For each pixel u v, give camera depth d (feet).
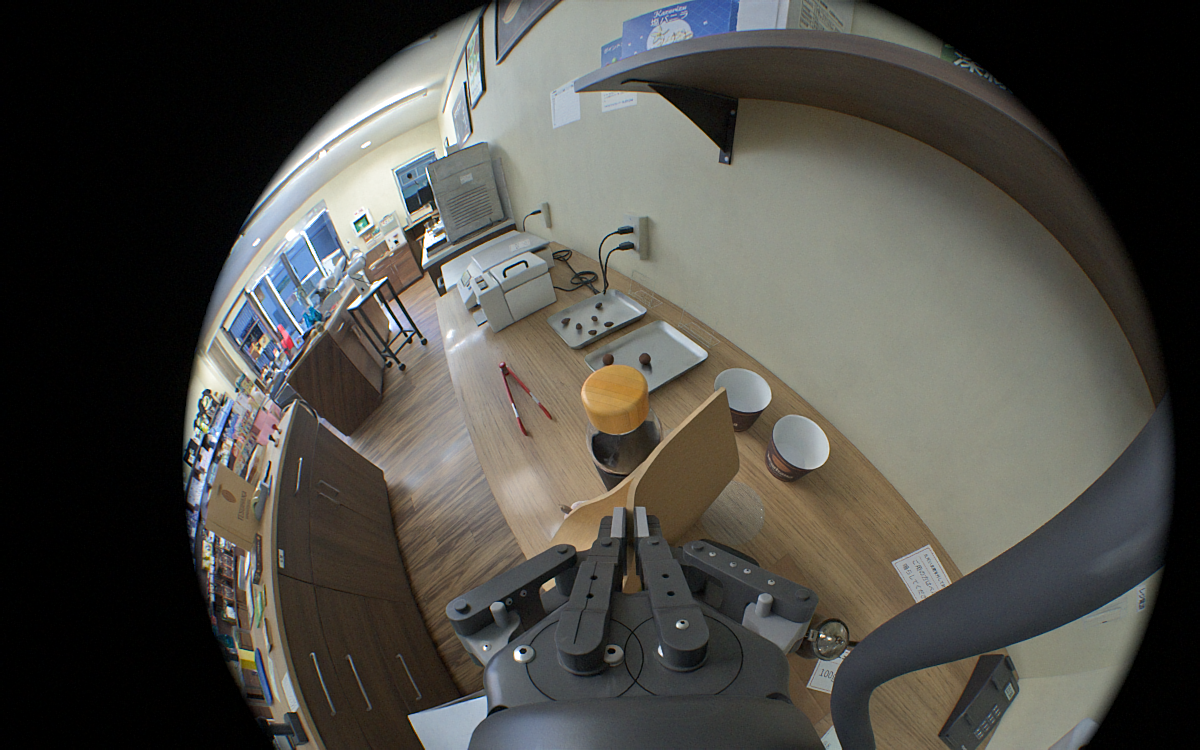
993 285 0.445
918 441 1.149
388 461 4.197
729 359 1.798
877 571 1.193
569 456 1.415
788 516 1.324
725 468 0.821
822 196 0.768
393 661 1.677
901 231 0.631
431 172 1.653
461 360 1.754
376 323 5.298
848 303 1.064
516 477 1.343
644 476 0.553
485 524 3.864
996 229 0.292
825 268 1.032
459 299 2.246
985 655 0.804
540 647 0.194
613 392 0.603
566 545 0.359
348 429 4.271
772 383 1.722
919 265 0.670
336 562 1.624
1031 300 0.325
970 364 0.715
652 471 0.580
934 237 0.536
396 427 4.610
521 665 0.170
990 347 0.594
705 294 1.778
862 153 0.481
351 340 3.548
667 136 0.947
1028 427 0.556
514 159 2.063
